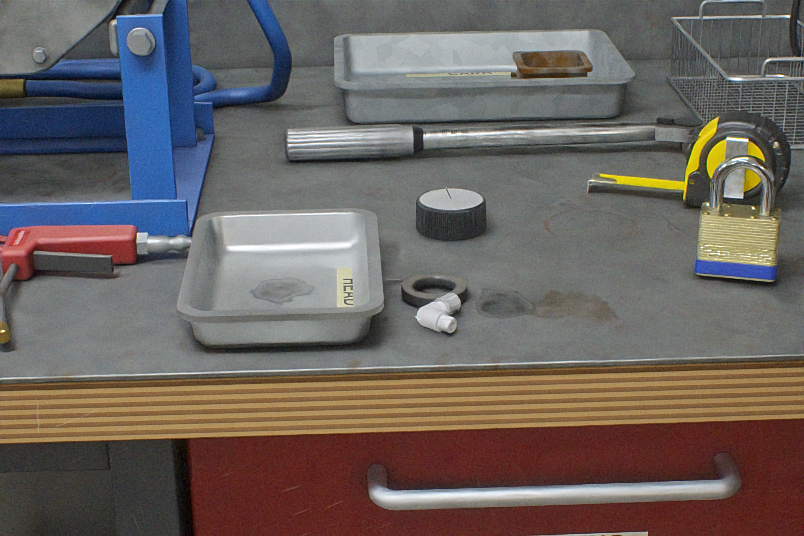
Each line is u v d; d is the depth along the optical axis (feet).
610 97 4.146
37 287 3.117
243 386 2.761
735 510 3.073
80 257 3.135
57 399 2.755
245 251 3.255
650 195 3.600
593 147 3.953
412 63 4.631
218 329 2.789
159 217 3.314
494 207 3.534
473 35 4.612
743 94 4.386
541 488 2.896
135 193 3.425
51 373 2.741
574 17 4.739
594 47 4.613
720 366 2.788
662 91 4.449
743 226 3.039
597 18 4.744
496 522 3.059
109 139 4.016
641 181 3.599
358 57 4.618
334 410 2.789
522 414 2.810
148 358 2.796
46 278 3.162
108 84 4.391
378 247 3.061
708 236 3.067
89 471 5.367
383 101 4.121
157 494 2.959
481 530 3.065
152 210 3.306
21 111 4.001
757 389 2.811
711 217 3.049
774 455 3.024
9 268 3.100
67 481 5.379
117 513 2.973
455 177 3.740
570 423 2.823
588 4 4.724
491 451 2.991
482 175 3.752
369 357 2.789
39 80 4.405
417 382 2.773
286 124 4.179
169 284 3.124
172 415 2.779
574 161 3.846
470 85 4.088
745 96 4.363
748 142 3.396
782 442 3.013
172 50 3.838
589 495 2.891
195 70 4.567
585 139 3.865
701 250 3.083
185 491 3.111
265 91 4.304
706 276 3.131
